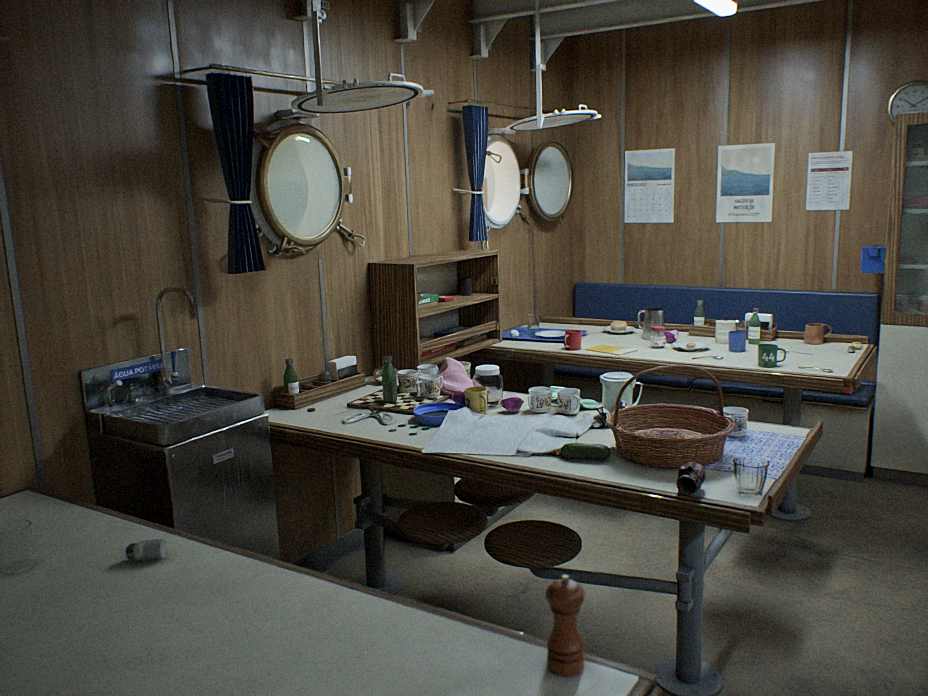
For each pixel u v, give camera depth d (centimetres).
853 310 426.7
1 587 165.6
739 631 277.7
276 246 294.0
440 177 381.5
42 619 152.4
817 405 409.5
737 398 432.6
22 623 151.2
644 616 289.3
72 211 228.7
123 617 152.2
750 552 336.3
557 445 243.1
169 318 259.2
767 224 446.3
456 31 383.0
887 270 387.6
